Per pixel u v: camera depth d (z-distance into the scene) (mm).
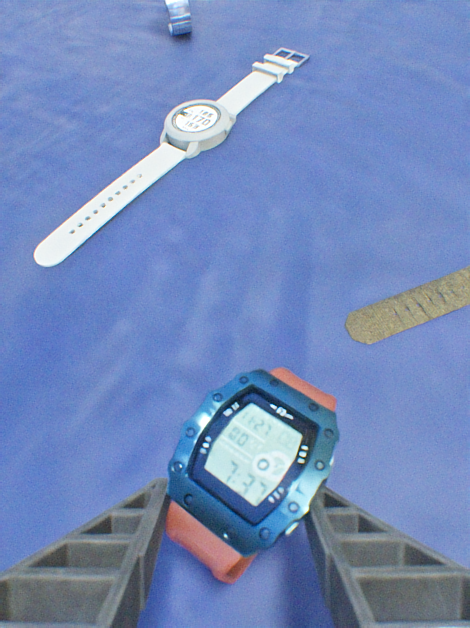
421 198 275
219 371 226
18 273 276
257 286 252
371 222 268
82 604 94
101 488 201
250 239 271
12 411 226
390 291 241
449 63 348
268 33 400
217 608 172
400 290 241
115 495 199
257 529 123
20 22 468
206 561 129
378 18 396
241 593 174
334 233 267
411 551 106
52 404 226
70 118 360
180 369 229
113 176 316
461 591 94
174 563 182
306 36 391
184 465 134
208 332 239
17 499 202
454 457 193
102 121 353
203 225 281
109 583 94
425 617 94
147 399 222
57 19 462
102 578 94
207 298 251
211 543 127
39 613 95
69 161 330
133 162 322
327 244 263
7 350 246
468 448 194
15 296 266
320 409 141
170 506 134
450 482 187
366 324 231
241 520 125
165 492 140
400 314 232
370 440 200
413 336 225
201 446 137
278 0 433
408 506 184
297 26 402
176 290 256
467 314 229
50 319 255
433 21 384
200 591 176
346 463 196
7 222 302
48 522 196
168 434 212
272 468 133
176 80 374
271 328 237
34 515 198
